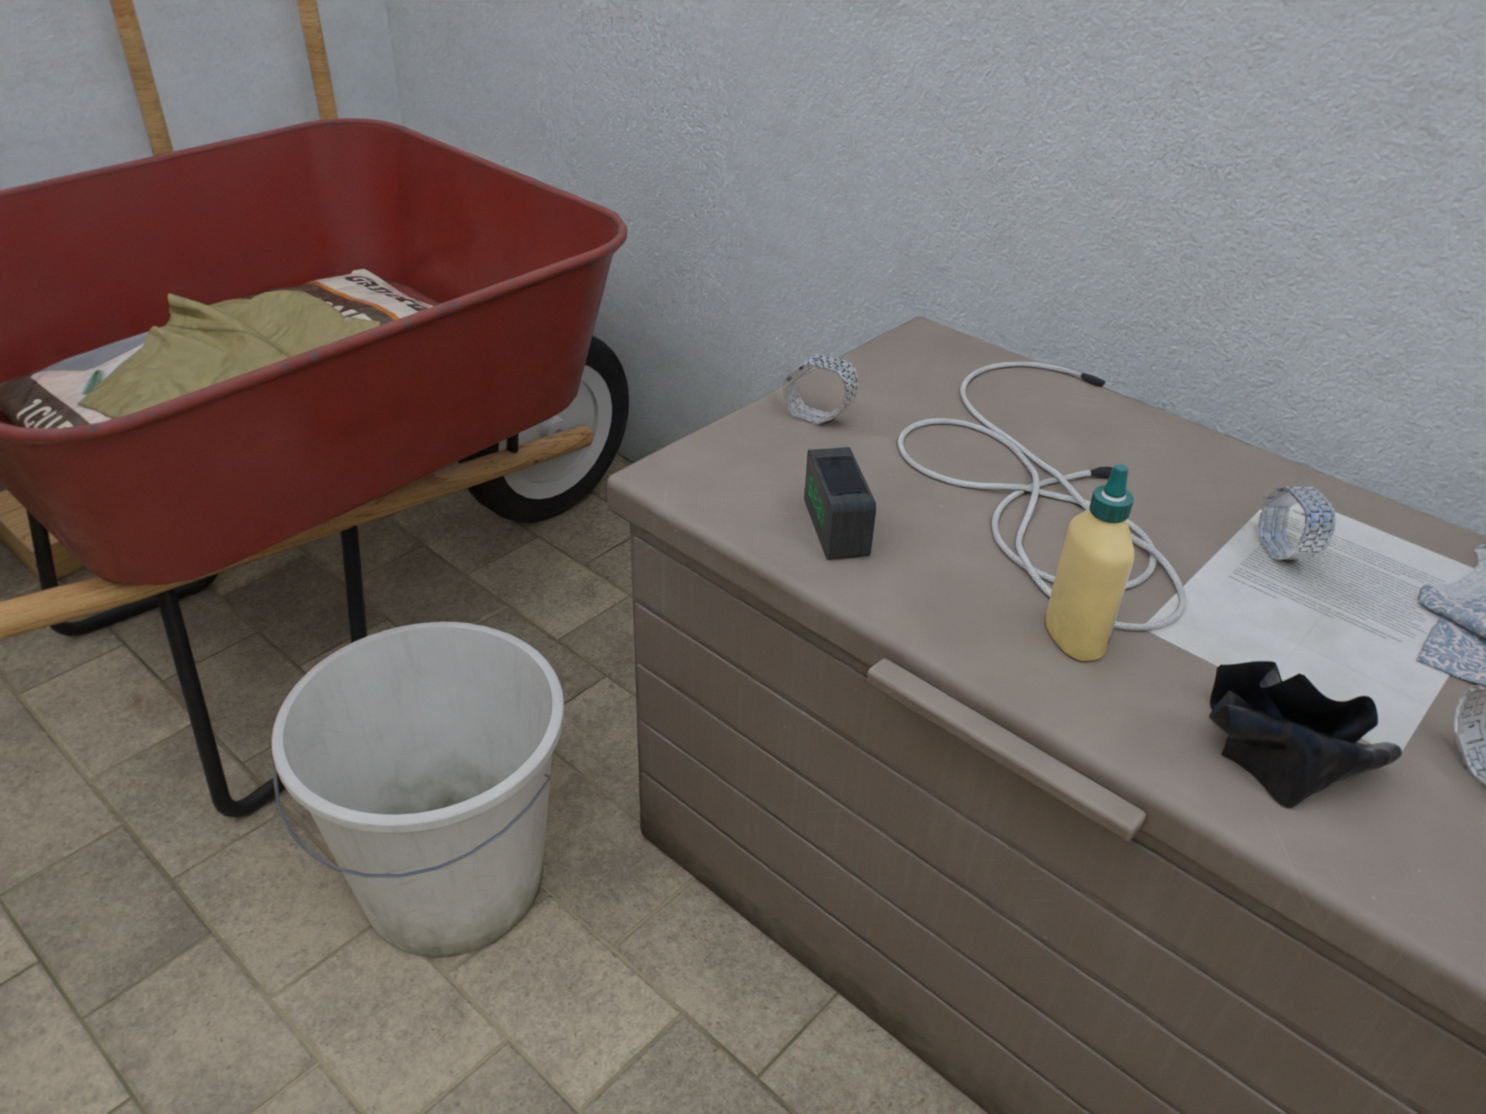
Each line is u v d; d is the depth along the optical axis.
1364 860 0.778
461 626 1.323
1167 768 0.839
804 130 1.535
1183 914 0.863
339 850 1.184
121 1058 1.200
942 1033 1.165
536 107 1.890
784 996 1.283
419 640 1.325
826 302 1.642
